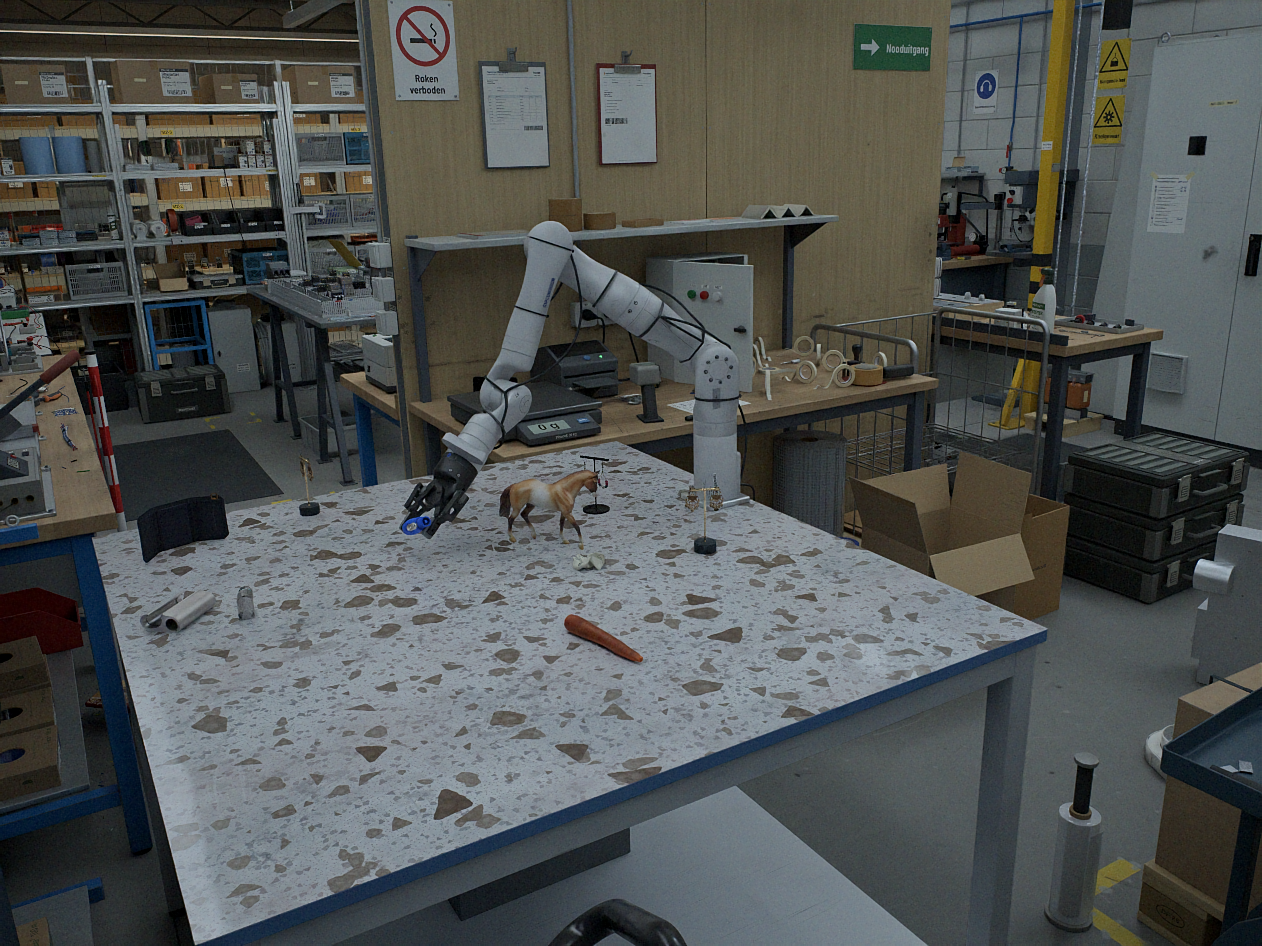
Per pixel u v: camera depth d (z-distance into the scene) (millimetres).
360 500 2287
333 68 7413
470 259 3272
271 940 1045
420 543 2020
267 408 7193
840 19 3768
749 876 2065
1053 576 3679
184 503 2032
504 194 3277
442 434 3366
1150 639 3500
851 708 1400
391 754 1304
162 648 1610
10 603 3267
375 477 4042
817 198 3910
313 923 1065
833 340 4120
